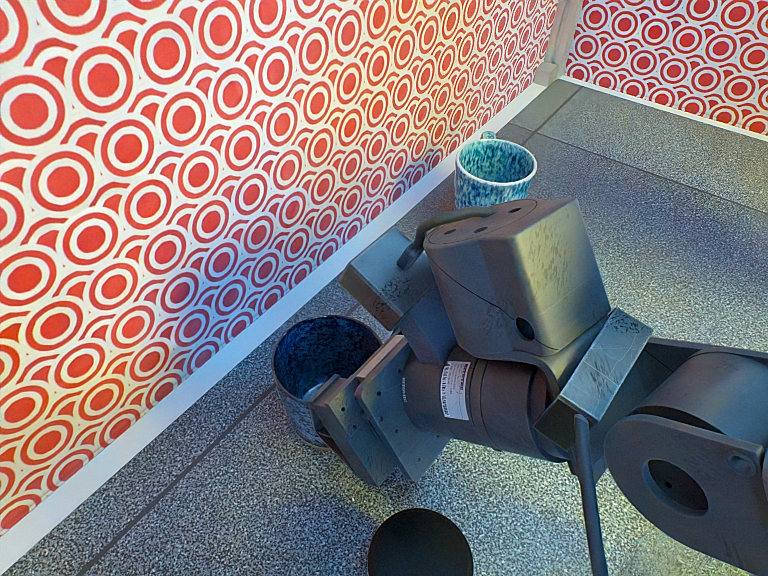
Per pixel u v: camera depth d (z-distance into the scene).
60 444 0.437
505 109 0.882
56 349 0.393
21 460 0.413
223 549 0.423
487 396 0.283
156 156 0.388
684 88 0.867
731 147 0.812
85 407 0.440
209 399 0.512
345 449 0.345
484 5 0.682
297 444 0.482
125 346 0.446
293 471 0.466
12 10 0.281
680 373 0.226
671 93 0.881
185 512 0.442
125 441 0.484
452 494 0.455
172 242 0.436
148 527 0.434
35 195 0.332
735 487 0.185
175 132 0.392
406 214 0.698
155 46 0.351
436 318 0.312
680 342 0.250
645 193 0.735
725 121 0.860
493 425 0.283
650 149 0.806
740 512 0.188
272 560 0.418
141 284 0.430
